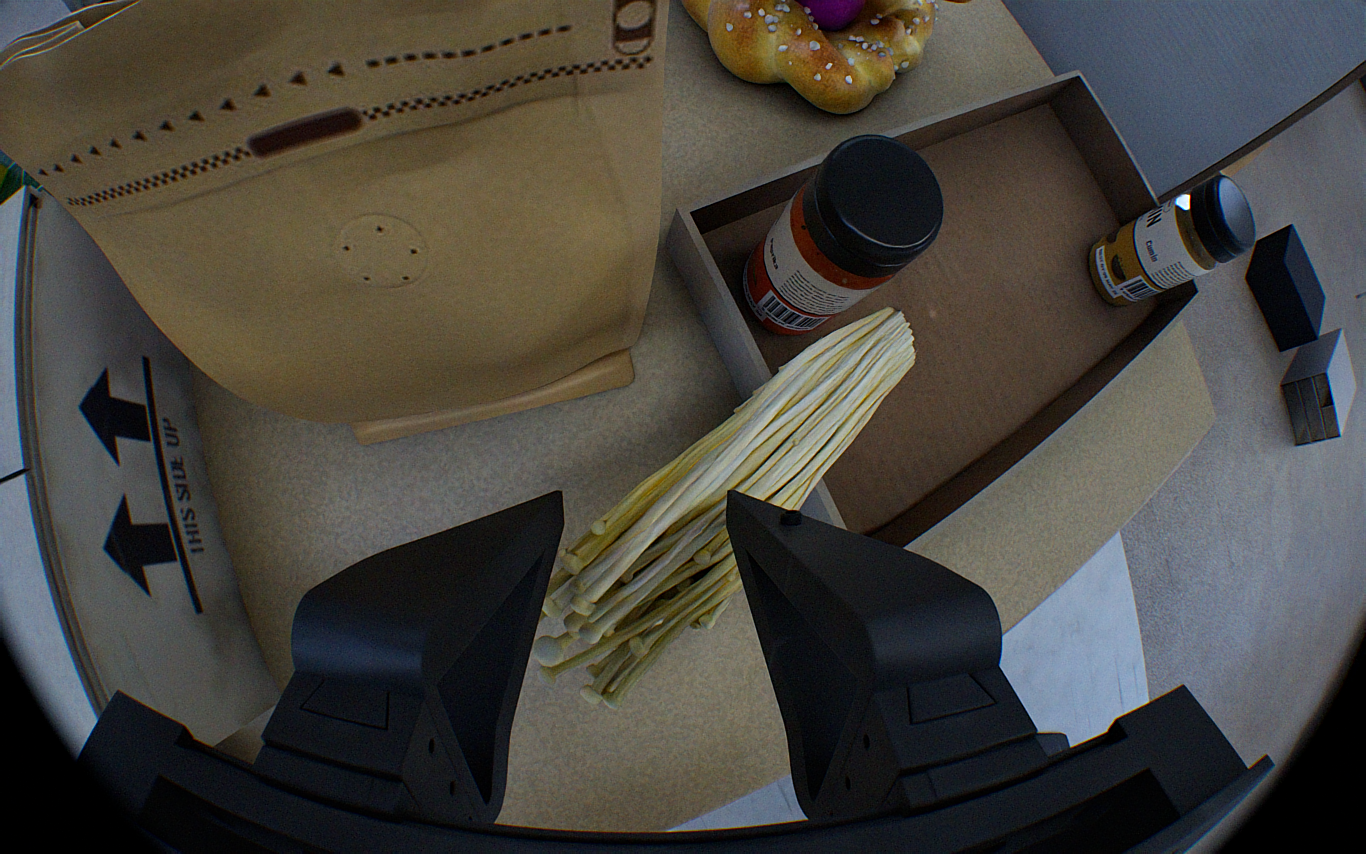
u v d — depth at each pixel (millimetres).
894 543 225
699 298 262
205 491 204
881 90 301
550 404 250
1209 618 1050
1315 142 1923
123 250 89
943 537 259
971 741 51
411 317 131
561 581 133
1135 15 395
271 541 210
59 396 122
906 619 65
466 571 79
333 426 230
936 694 59
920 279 291
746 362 237
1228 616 1060
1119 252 286
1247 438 1230
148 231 86
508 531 100
